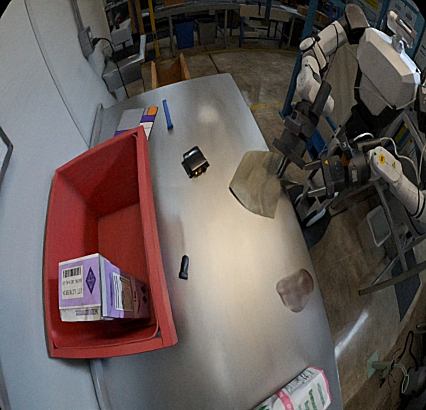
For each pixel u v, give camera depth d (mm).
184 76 1095
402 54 233
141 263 500
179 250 520
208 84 814
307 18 1060
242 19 2342
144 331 332
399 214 935
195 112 731
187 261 492
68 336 267
